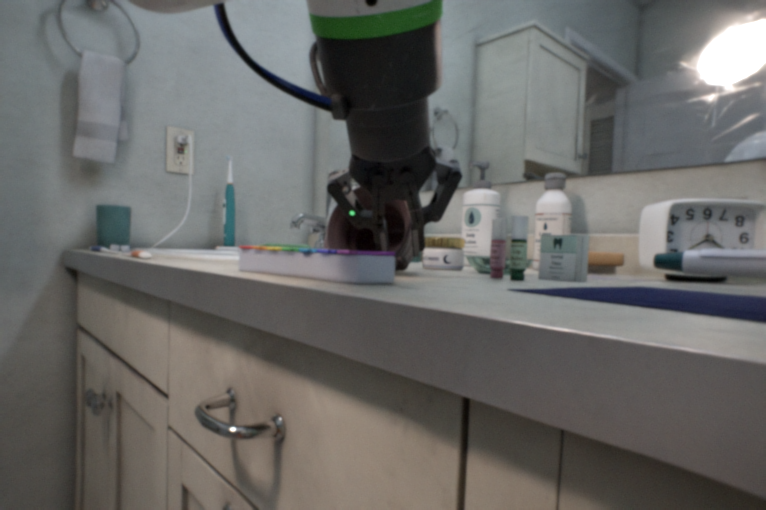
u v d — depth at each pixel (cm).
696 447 14.4
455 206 105.5
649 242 58.7
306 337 31.0
